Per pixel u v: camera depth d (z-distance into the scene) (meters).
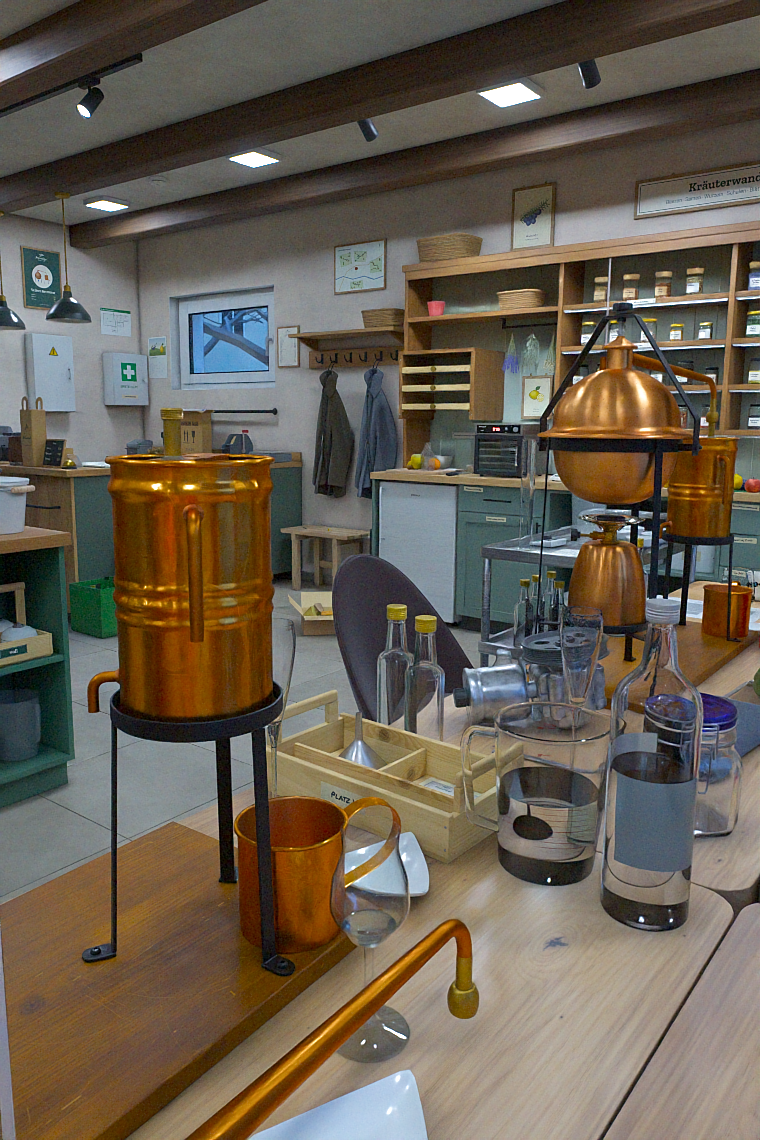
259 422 6.537
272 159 4.805
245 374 6.675
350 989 0.703
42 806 2.679
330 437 5.963
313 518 6.320
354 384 5.926
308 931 0.718
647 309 4.565
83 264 6.782
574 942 0.769
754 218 4.250
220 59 3.544
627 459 1.344
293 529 6.022
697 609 2.136
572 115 4.102
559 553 2.436
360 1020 0.500
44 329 6.578
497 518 4.680
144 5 2.851
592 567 1.433
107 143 4.643
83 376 6.889
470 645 4.634
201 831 0.970
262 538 0.672
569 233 4.844
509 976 0.721
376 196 5.617
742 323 4.245
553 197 4.857
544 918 0.806
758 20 3.163
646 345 4.379
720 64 3.554
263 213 5.559
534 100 3.970
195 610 0.609
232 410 6.602
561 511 4.603
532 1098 0.592
